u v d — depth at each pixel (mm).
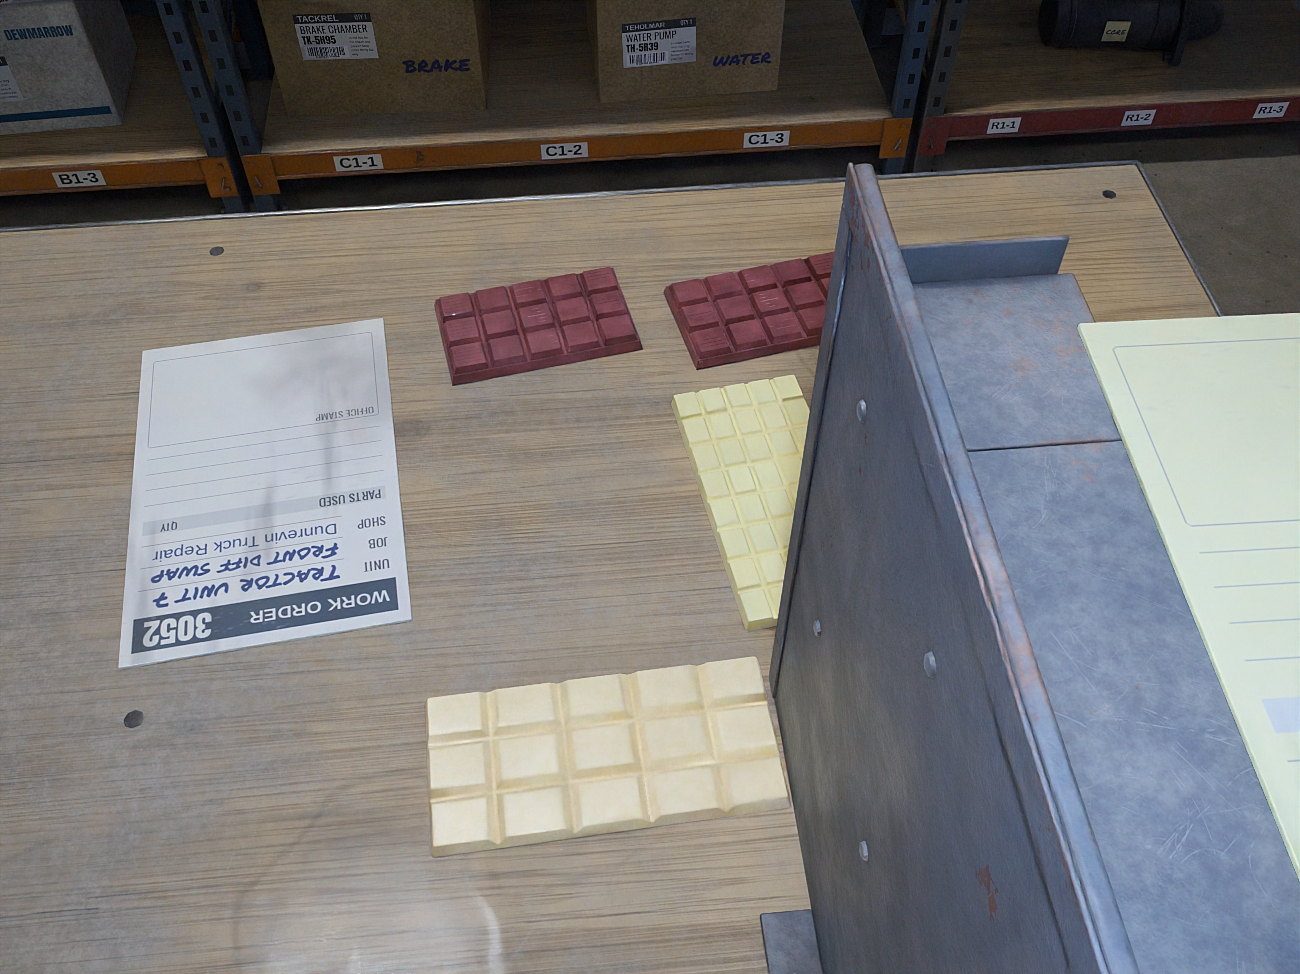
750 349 713
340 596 612
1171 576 319
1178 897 267
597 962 504
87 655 594
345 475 660
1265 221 2251
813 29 2393
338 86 2175
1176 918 264
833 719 438
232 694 581
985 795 271
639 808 537
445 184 2319
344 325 731
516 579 621
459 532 640
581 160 2222
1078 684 299
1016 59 2329
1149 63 2320
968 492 275
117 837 537
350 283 757
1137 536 327
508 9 2438
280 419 685
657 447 675
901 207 802
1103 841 275
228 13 2128
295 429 681
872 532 359
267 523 640
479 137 2179
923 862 328
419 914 516
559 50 2349
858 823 408
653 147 2217
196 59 1999
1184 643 306
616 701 570
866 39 2586
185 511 645
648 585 619
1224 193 2301
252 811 545
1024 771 241
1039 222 793
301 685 584
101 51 2131
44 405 695
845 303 372
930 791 316
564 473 664
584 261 770
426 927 513
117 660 592
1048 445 347
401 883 525
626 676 582
